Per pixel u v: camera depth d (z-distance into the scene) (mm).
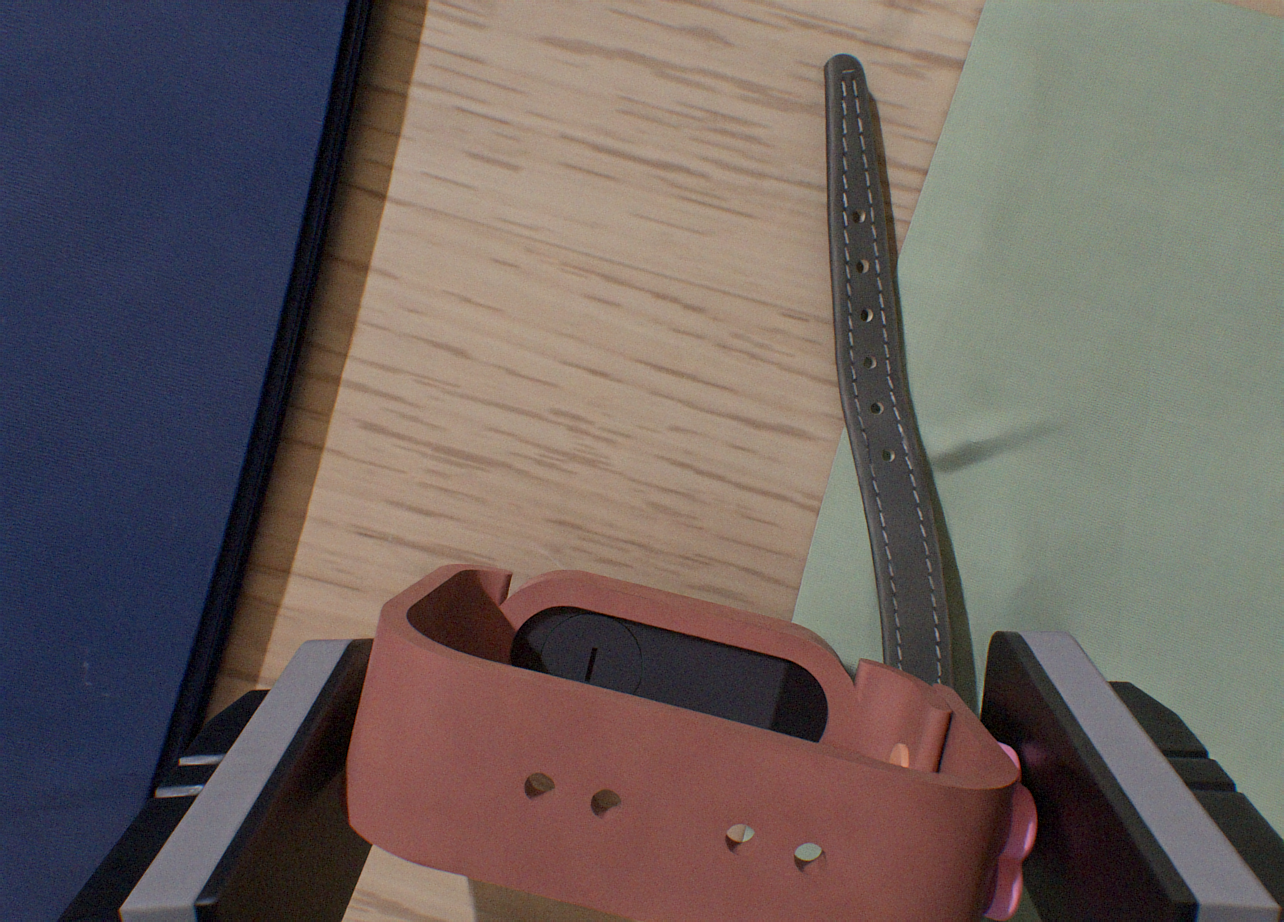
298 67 116
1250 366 122
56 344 120
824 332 124
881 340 121
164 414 121
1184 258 121
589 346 125
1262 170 119
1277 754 126
